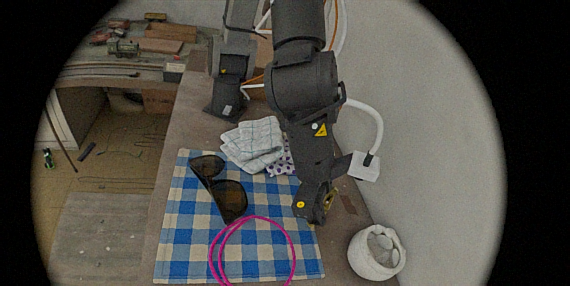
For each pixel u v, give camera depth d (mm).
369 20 442
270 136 419
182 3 1222
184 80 577
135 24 1181
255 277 307
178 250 302
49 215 1016
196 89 562
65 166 1225
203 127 475
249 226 354
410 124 355
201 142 445
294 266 326
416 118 343
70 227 1021
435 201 308
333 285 329
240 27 357
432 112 312
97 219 1094
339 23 562
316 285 323
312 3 181
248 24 356
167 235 311
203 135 460
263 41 652
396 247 342
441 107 296
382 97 420
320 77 189
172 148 416
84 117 1354
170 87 888
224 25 358
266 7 823
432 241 309
